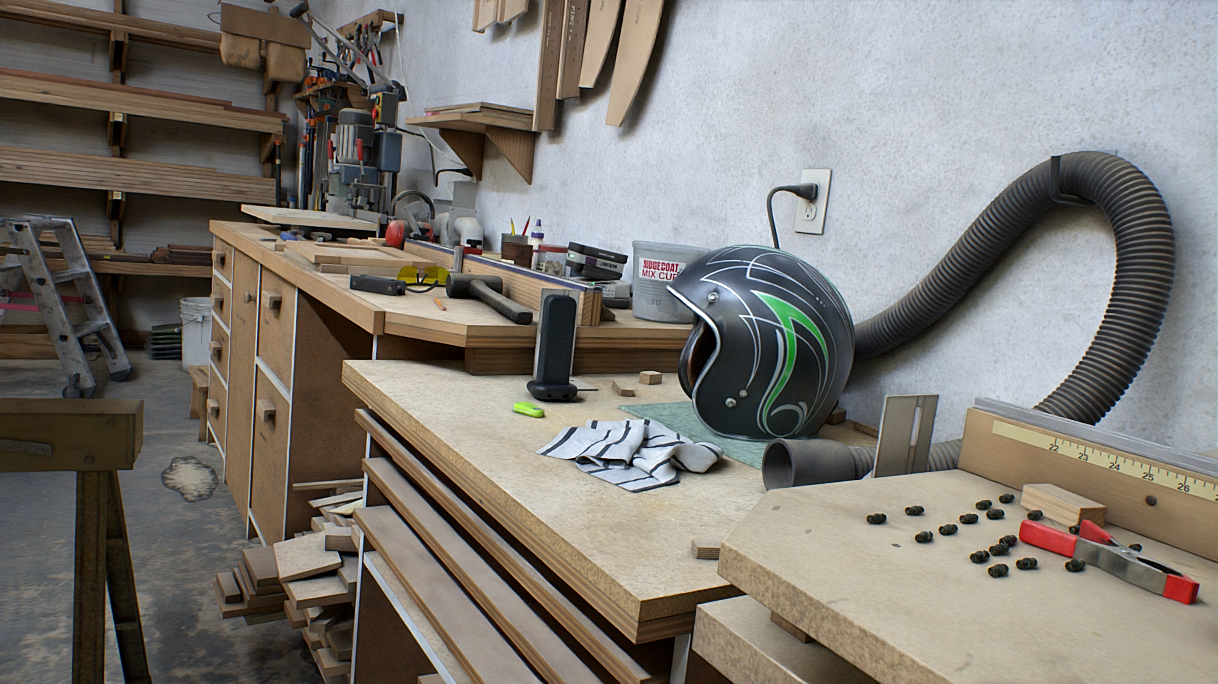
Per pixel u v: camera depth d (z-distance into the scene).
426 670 1.623
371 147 3.037
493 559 1.125
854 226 1.439
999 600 0.519
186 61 4.834
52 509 2.603
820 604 0.491
